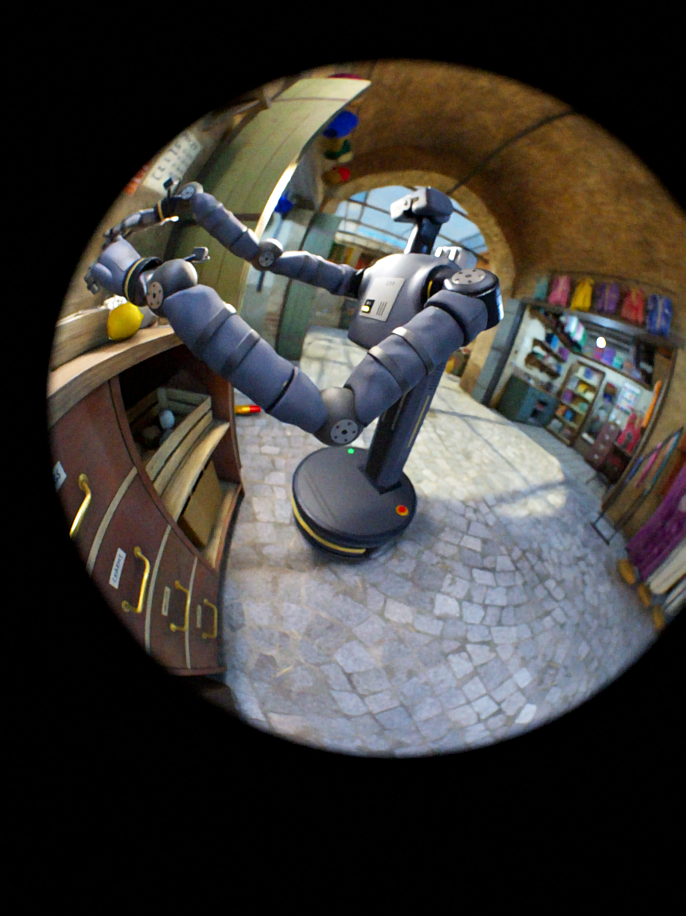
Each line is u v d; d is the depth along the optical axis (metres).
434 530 0.953
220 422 0.539
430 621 0.480
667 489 0.570
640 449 1.136
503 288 3.568
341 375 2.822
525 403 3.477
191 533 0.327
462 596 0.603
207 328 0.136
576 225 1.479
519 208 2.237
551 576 0.686
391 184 2.219
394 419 0.690
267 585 0.436
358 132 0.824
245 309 2.208
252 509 0.698
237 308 0.533
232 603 0.297
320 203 1.830
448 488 1.318
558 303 2.395
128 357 0.092
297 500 0.605
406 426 0.675
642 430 1.299
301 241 2.014
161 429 0.351
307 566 0.582
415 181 2.179
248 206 0.331
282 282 2.229
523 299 3.183
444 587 0.642
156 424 0.346
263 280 2.109
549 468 2.122
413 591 0.606
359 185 1.980
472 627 0.451
